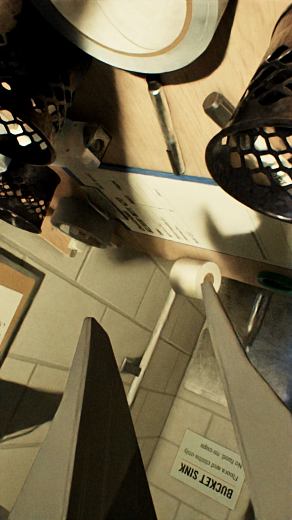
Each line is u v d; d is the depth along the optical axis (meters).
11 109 0.271
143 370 1.372
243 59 0.271
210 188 0.455
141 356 1.510
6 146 0.359
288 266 0.585
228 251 0.630
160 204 0.562
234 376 0.100
